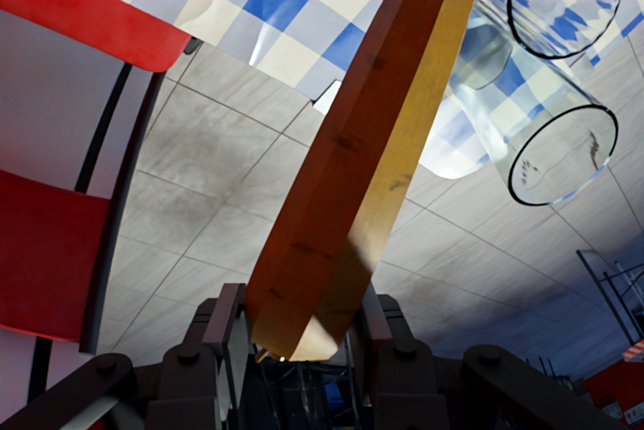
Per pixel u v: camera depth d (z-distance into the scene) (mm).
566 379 5391
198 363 83
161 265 1577
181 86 1024
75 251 382
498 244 1913
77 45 678
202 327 106
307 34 240
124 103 677
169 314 1873
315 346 106
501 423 86
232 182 1317
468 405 80
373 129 80
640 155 1598
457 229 1744
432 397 66
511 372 77
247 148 1224
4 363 312
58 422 60
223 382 91
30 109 518
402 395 67
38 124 515
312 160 91
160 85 531
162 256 1535
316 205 89
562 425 60
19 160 460
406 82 75
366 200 86
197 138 1161
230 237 1520
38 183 385
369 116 80
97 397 68
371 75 77
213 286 1748
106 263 388
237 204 1397
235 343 103
